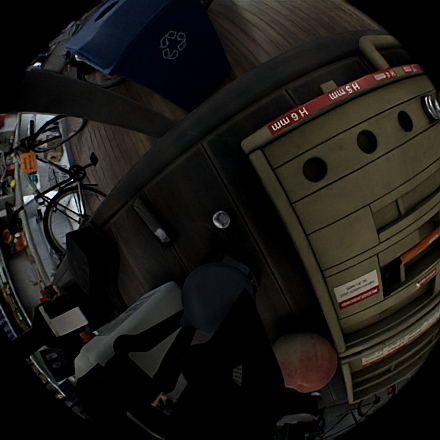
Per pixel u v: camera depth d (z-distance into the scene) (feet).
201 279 0.372
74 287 0.791
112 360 0.240
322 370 0.362
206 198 0.581
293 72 0.395
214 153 0.536
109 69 1.224
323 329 0.553
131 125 1.124
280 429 5.684
